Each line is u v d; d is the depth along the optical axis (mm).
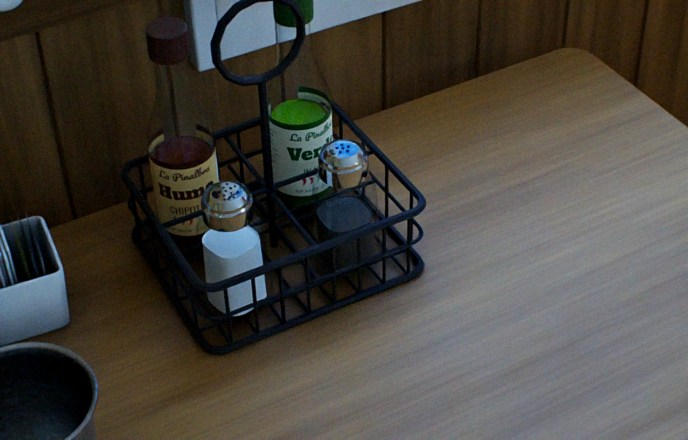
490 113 1011
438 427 765
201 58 952
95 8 899
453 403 780
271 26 973
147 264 885
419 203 832
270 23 971
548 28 1133
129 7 914
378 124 1004
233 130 902
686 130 987
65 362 684
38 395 705
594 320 831
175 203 850
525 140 983
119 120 969
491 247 889
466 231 903
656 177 943
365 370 803
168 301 856
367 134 994
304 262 839
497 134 989
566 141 980
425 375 798
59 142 956
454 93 1034
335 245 806
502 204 924
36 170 959
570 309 840
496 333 825
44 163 958
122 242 904
